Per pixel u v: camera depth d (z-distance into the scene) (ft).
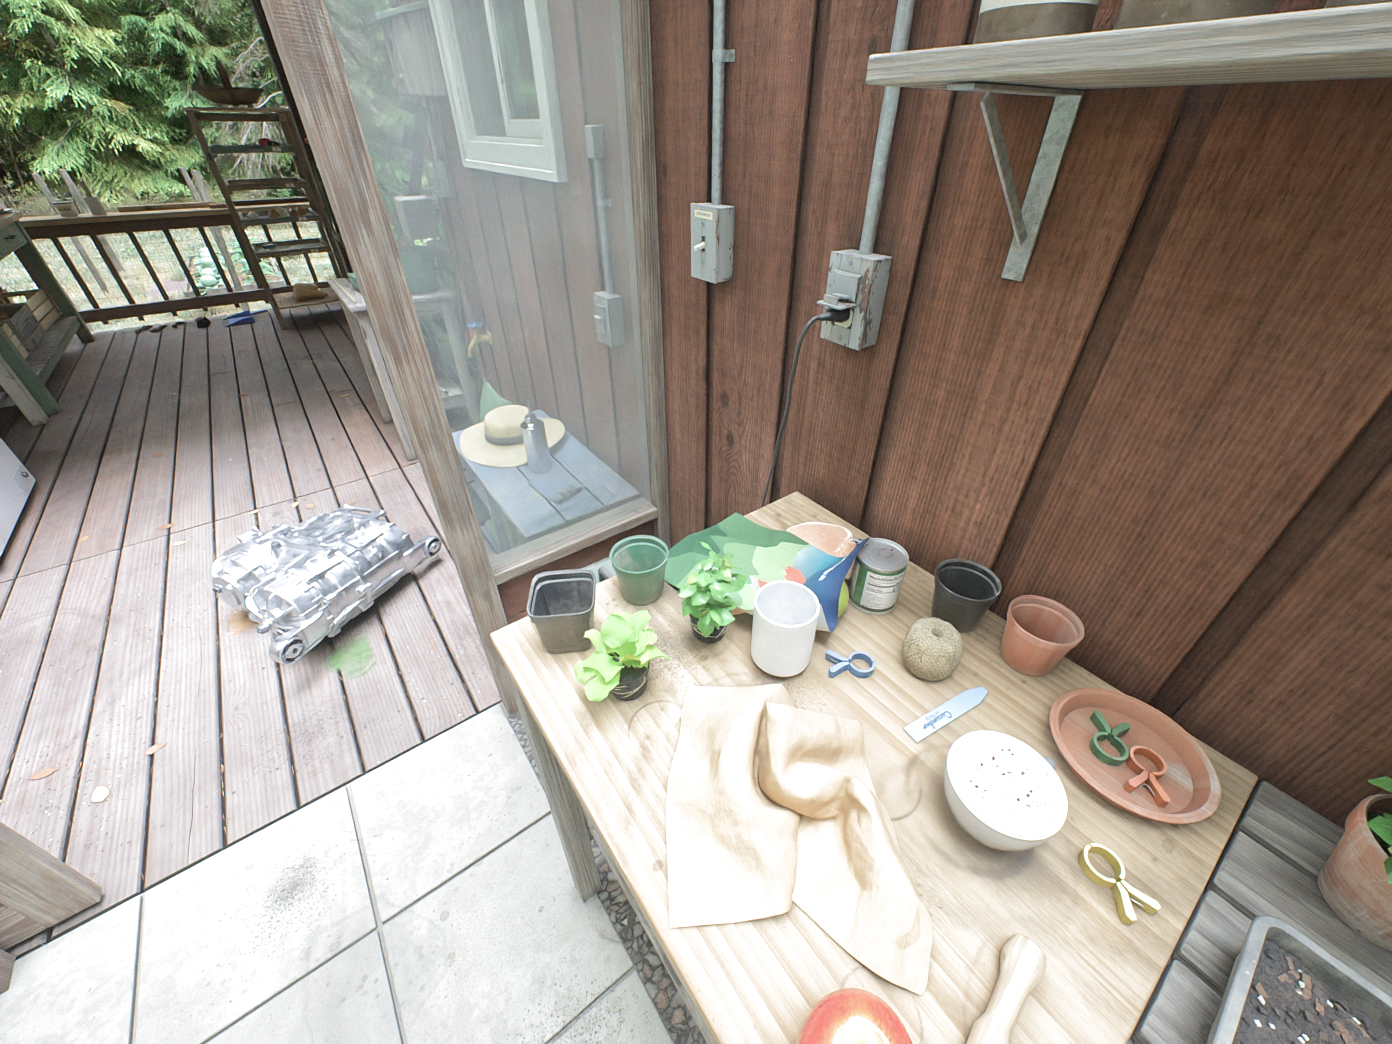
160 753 4.680
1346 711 1.691
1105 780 1.824
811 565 2.637
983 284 2.116
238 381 11.453
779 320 3.054
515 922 3.688
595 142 3.766
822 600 2.313
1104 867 1.625
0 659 5.496
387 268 2.844
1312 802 1.843
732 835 1.612
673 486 4.778
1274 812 1.757
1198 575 1.879
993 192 1.977
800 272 2.863
